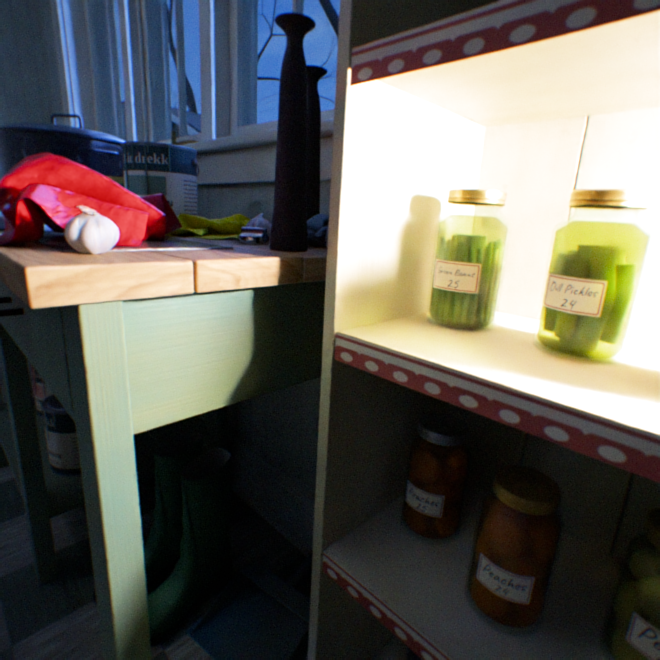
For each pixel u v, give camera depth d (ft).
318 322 2.112
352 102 1.433
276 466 4.124
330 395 1.703
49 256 1.343
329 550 1.907
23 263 1.162
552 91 1.490
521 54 1.189
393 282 1.832
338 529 1.961
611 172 1.748
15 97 7.653
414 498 1.957
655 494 1.809
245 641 3.040
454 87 1.511
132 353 1.479
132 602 1.610
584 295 1.352
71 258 1.323
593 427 1.029
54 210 1.589
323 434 1.766
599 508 1.977
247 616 3.229
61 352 1.507
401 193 1.734
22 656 2.881
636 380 1.273
